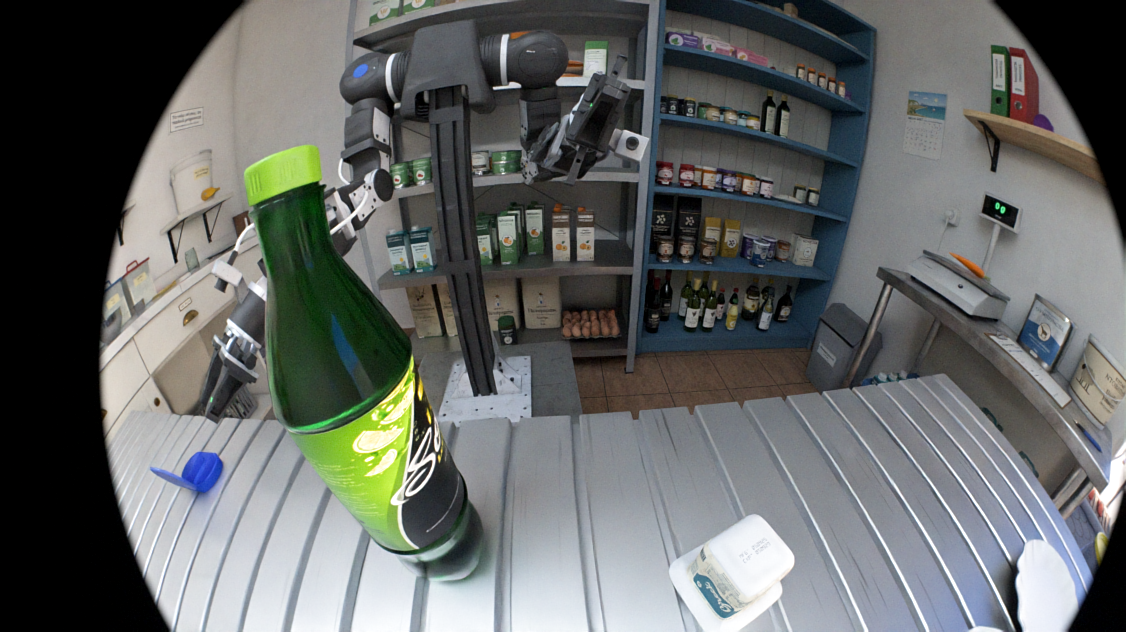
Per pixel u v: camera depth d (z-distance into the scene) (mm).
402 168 996
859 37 885
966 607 119
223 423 220
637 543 205
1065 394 313
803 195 1525
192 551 92
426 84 345
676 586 179
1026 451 552
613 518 220
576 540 204
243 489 169
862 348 991
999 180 553
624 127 1361
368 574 157
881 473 251
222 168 756
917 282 789
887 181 1161
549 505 225
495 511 216
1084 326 302
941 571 157
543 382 818
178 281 522
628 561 194
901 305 1229
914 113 844
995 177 567
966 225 781
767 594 167
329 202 305
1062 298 390
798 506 235
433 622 143
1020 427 594
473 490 228
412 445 109
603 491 238
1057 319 362
